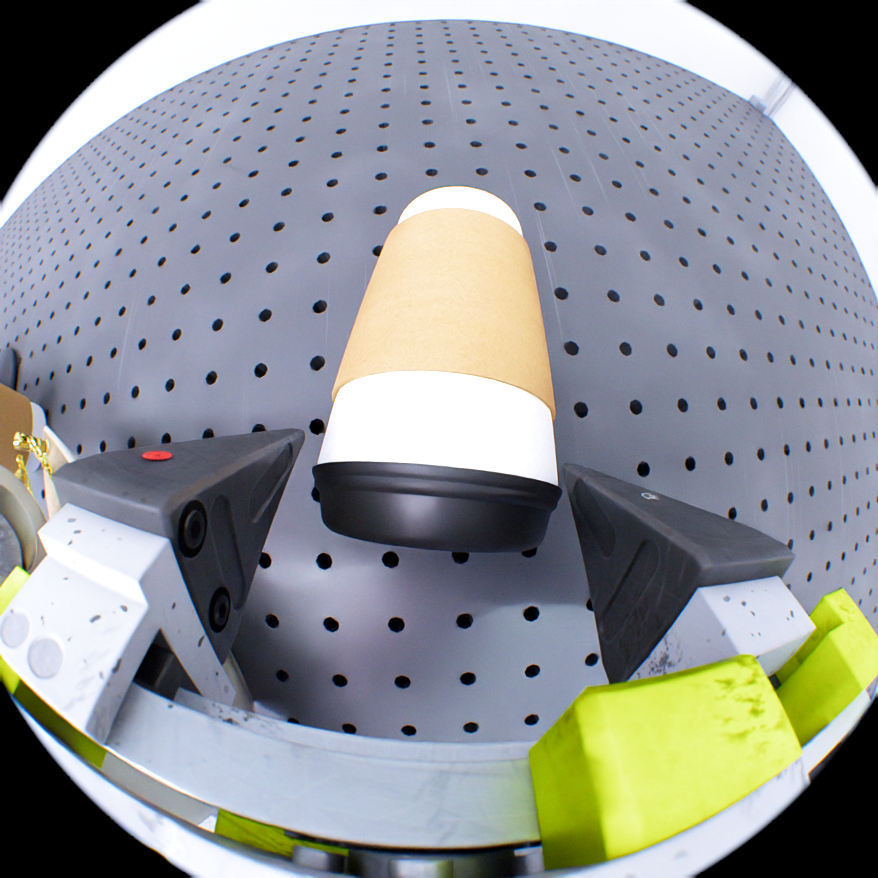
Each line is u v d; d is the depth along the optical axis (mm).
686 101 182
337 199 153
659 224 155
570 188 156
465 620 138
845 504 135
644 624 52
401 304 86
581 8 157
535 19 186
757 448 139
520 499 76
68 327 146
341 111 165
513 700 125
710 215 158
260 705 122
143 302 147
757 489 136
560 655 127
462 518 72
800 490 136
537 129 163
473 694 125
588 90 174
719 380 143
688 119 176
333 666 126
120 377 141
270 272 153
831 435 141
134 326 145
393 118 163
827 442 141
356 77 172
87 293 150
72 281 151
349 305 145
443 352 79
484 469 73
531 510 80
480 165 157
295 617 129
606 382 142
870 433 142
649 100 176
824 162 155
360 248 149
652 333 145
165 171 162
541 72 176
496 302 86
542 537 87
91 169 172
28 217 172
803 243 161
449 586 131
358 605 130
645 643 50
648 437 139
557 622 129
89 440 137
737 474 137
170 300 146
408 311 84
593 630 129
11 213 179
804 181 179
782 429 141
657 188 159
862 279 164
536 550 134
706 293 149
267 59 185
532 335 91
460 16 190
